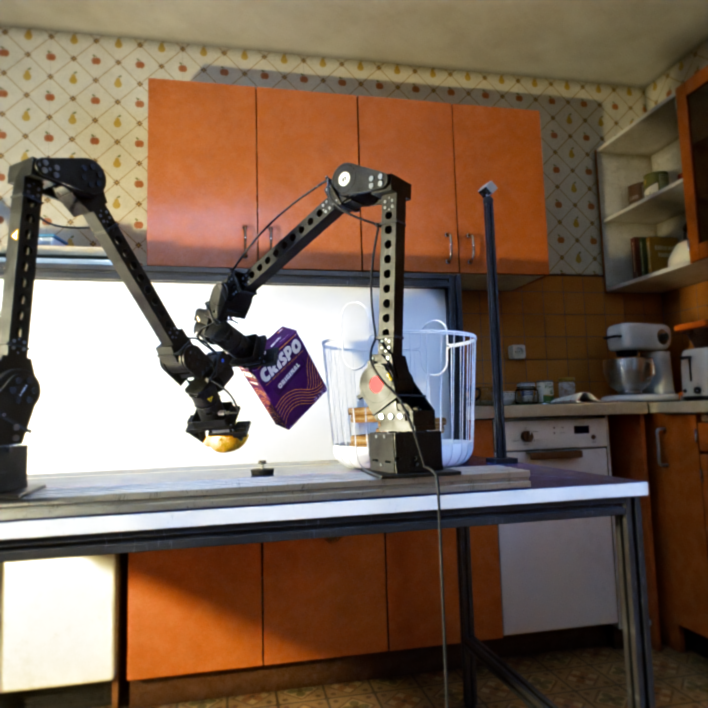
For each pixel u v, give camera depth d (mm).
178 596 1772
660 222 2878
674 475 2050
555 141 2879
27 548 830
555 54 2707
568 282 2807
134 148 2465
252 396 1700
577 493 1015
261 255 2195
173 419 1644
